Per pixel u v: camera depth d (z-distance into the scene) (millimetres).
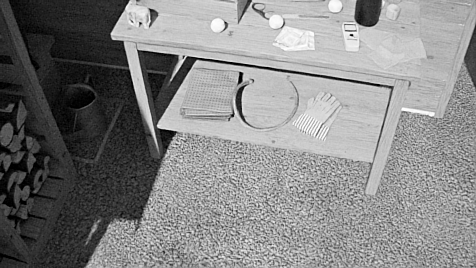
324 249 2289
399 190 2458
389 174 2516
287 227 2363
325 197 2451
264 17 2008
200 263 2266
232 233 2353
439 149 2596
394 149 2606
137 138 2694
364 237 2316
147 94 2269
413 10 2027
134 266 2262
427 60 2451
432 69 2485
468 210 2371
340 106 2470
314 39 1927
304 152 2612
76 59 3009
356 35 1897
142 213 2426
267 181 2516
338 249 2285
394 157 2576
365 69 1837
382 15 2008
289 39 1902
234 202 2451
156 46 2030
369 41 1911
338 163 2566
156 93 2879
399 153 2590
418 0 2068
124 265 2265
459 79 2891
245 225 2376
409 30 1953
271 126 2430
